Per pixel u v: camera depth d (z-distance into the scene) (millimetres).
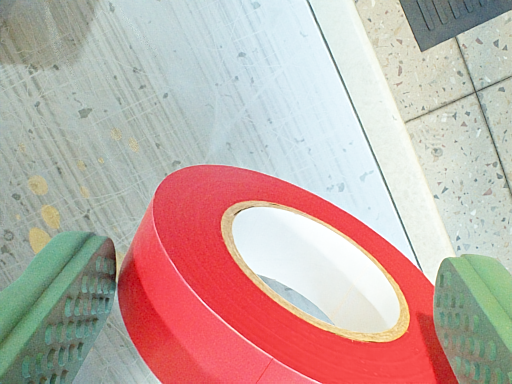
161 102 242
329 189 250
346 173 248
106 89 241
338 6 262
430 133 1149
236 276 107
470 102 1128
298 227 144
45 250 105
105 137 247
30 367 75
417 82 1121
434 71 1113
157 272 104
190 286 97
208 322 95
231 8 230
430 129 1146
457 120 1139
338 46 268
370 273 139
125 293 113
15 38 236
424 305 133
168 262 101
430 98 1129
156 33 234
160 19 232
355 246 143
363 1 1081
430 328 124
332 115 241
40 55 238
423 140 1153
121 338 276
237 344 93
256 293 105
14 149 250
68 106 244
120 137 247
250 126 243
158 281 103
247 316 98
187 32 233
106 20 233
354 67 270
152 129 245
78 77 240
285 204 144
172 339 100
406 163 282
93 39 235
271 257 147
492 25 1083
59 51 237
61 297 89
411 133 1150
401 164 283
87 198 256
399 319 121
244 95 240
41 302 87
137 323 107
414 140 1154
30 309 84
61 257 101
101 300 109
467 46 1097
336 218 152
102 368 281
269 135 244
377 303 135
